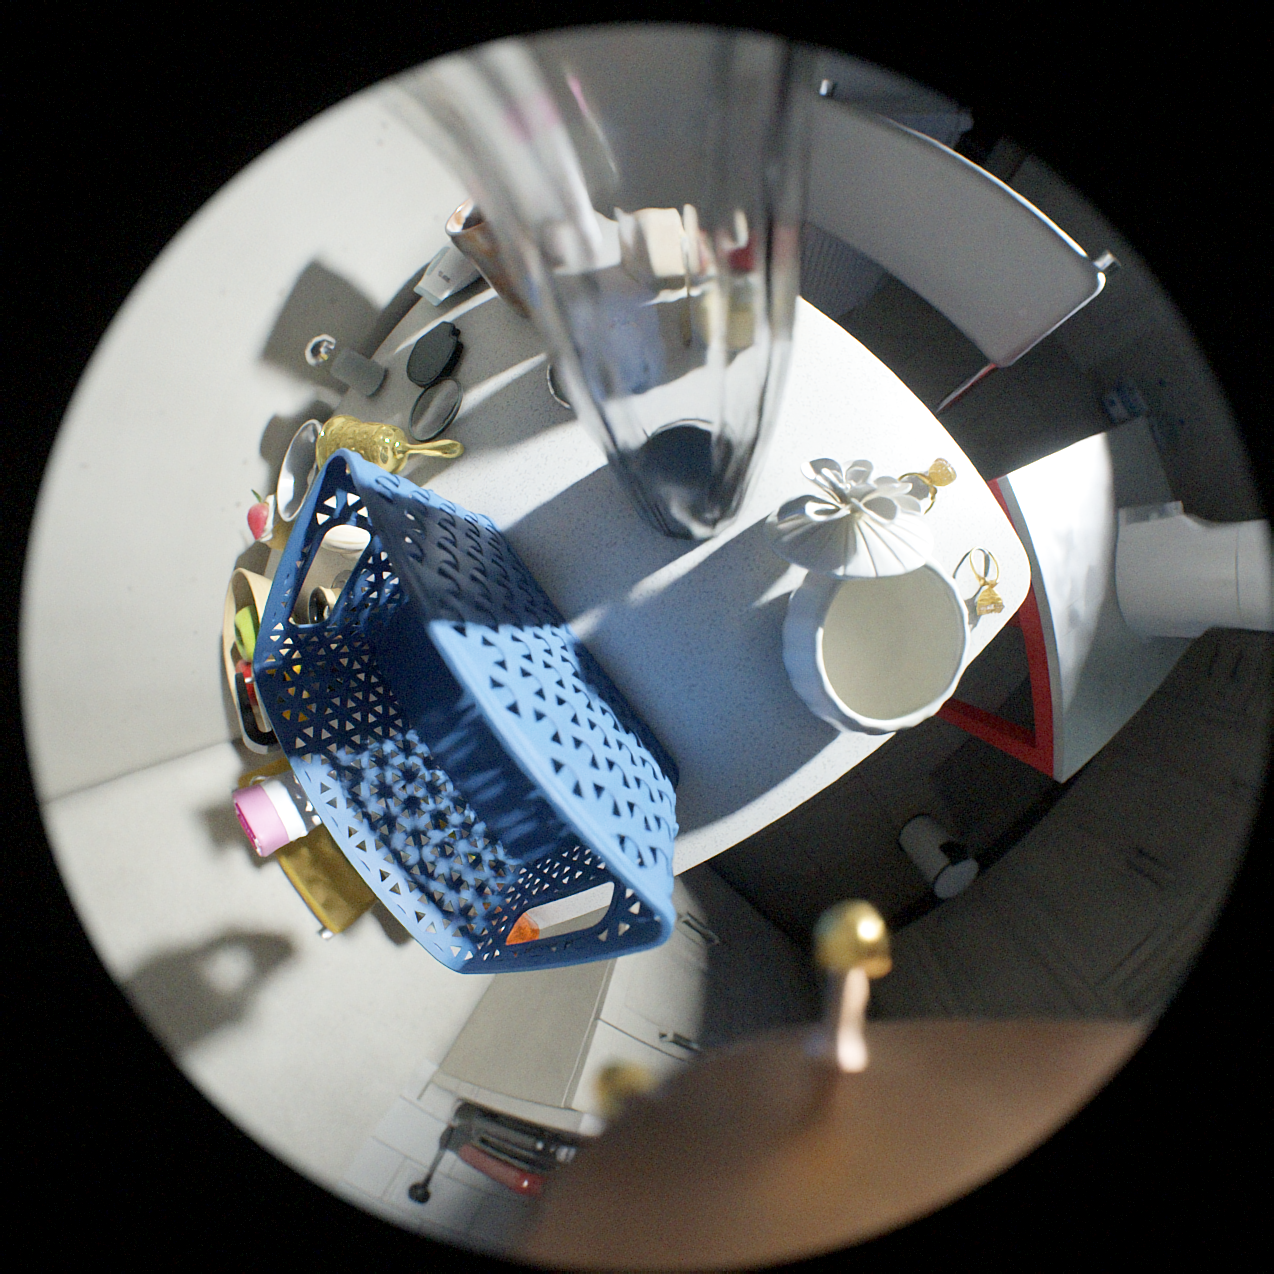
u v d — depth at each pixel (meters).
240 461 0.175
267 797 0.140
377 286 0.155
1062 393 0.511
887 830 0.898
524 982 0.480
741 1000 0.513
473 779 0.230
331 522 0.120
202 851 0.222
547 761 0.100
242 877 0.268
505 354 0.187
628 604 0.196
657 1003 0.399
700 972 0.528
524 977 0.498
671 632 0.193
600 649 0.203
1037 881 0.517
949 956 0.577
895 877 0.910
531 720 0.109
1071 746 0.188
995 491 0.201
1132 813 0.332
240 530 0.226
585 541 0.195
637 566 0.192
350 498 0.179
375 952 0.394
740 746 0.195
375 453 0.176
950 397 0.273
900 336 0.664
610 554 0.194
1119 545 0.143
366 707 0.206
